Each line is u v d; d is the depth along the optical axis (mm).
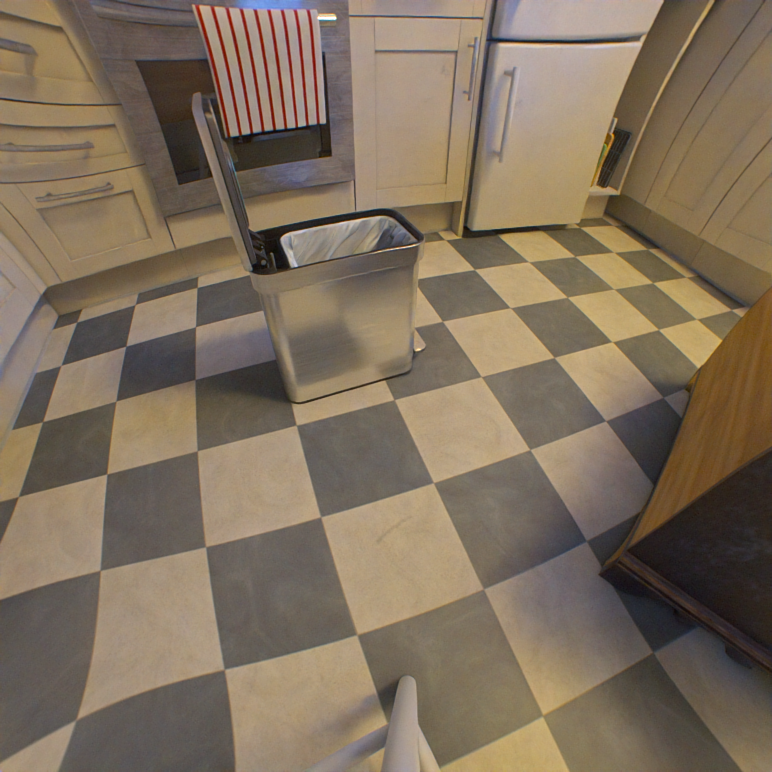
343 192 1166
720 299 1233
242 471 776
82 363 994
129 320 1120
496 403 895
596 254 1396
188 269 1236
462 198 1312
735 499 380
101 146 829
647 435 828
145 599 592
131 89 754
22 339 943
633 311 1151
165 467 776
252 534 688
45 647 535
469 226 1385
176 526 690
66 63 725
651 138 1305
